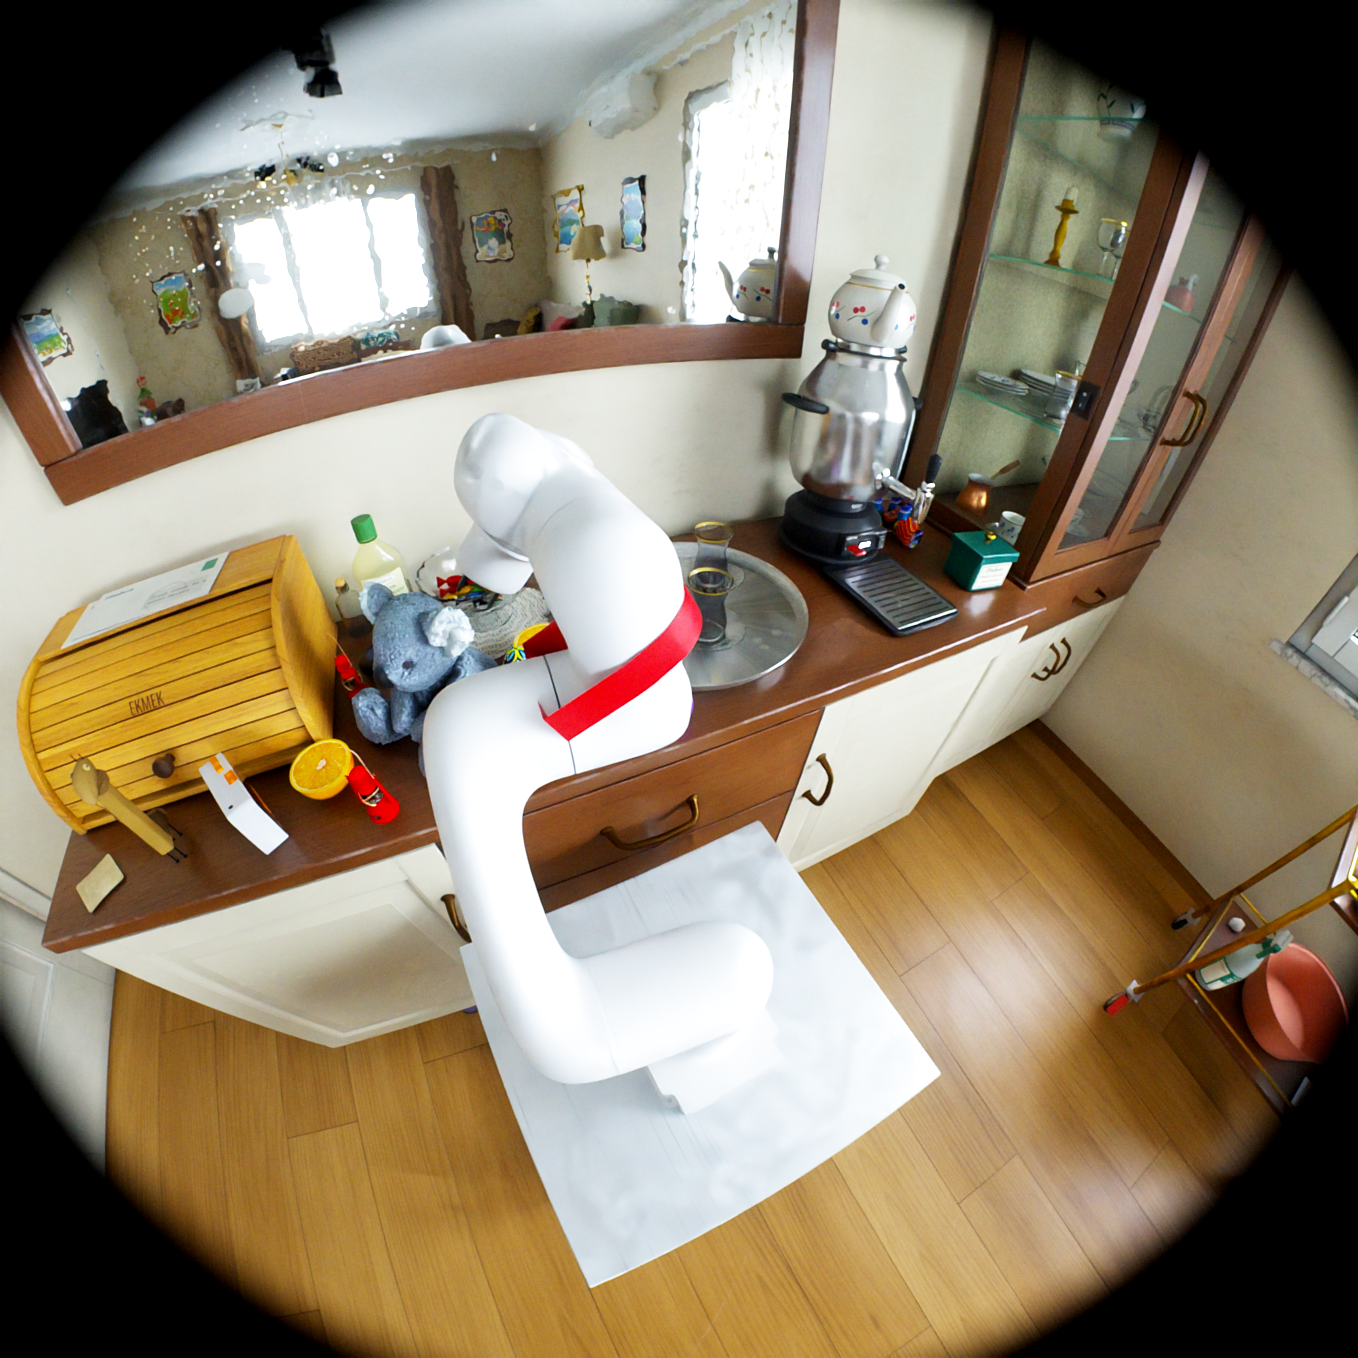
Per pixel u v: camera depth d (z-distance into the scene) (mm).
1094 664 1448
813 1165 392
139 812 406
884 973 1169
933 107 550
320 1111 871
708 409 828
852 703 751
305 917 551
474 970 528
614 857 757
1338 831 803
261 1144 790
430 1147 856
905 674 774
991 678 962
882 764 991
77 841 450
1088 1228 678
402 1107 909
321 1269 632
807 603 813
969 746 1440
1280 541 838
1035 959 1160
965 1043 1027
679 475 897
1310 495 742
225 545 620
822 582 858
